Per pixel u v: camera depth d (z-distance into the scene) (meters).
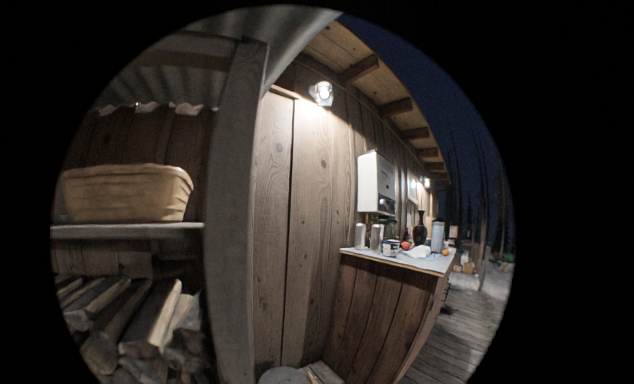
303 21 0.112
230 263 0.189
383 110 1.033
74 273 0.283
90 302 0.164
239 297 0.200
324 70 0.733
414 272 0.514
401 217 1.353
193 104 0.432
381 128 1.092
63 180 0.115
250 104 0.172
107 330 0.139
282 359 0.816
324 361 0.982
